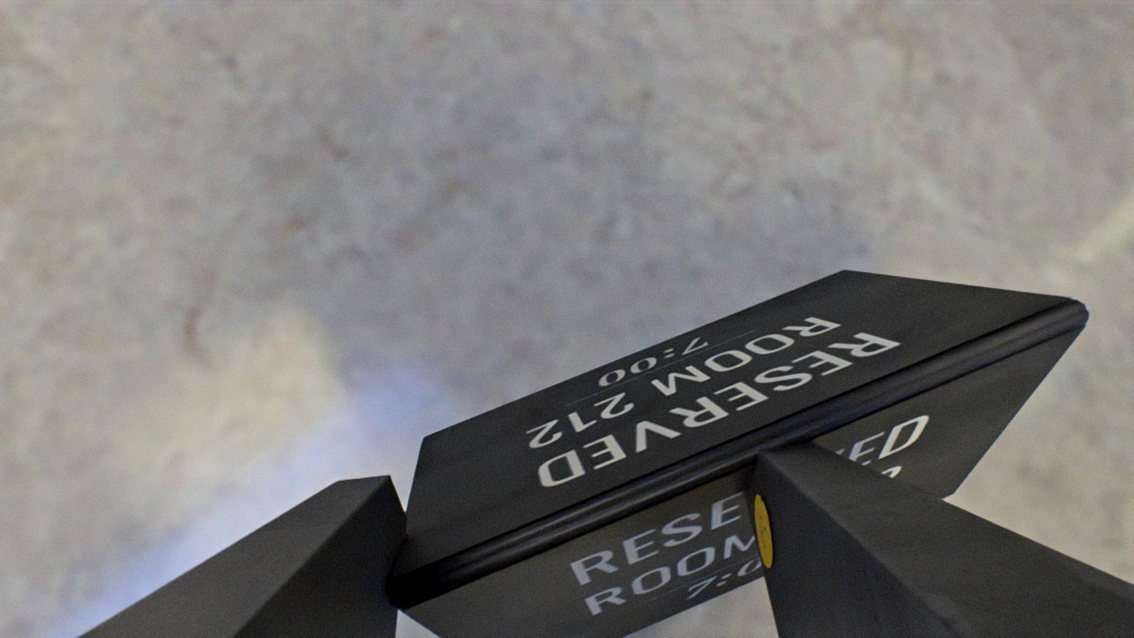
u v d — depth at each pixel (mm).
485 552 93
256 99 172
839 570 67
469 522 101
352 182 168
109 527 152
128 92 172
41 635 148
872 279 147
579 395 142
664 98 173
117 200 166
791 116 173
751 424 99
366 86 173
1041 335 100
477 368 160
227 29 175
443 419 157
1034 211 169
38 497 153
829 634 72
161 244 164
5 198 166
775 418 98
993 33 178
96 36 174
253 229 165
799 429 97
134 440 156
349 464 155
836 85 175
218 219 166
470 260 165
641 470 97
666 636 149
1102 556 154
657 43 176
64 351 159
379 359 160
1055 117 174
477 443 136
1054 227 168
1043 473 157
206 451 155
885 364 102
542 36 176
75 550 151
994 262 166
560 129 171
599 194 168
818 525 72
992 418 120
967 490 156
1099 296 165
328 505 88
